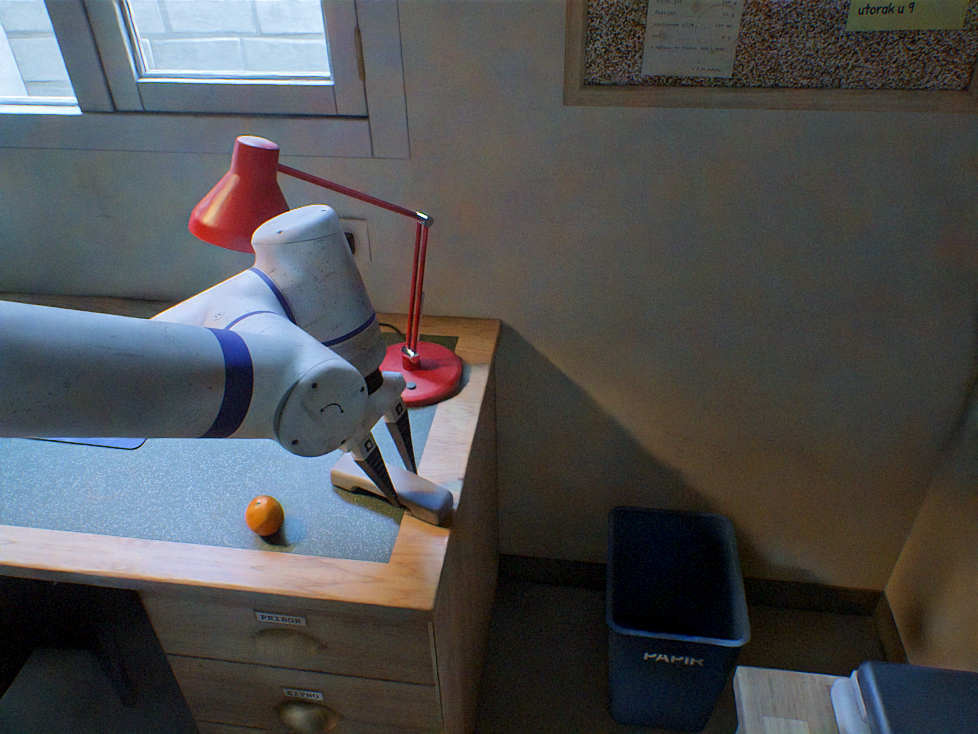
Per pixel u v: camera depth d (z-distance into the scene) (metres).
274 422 0.681
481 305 1.424
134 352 0.579
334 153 1.291
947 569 1.424
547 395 1.524
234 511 1.043
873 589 1.707
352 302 0.872
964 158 1.150
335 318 0.864
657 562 1.650
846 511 1.588
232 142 1.306
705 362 1.426
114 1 1.208
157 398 0.592
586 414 1.538
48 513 1.049
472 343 1.364
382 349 0.925
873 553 1.645
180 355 0.608
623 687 1.467
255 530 0.983
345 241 0.868
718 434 1.519
